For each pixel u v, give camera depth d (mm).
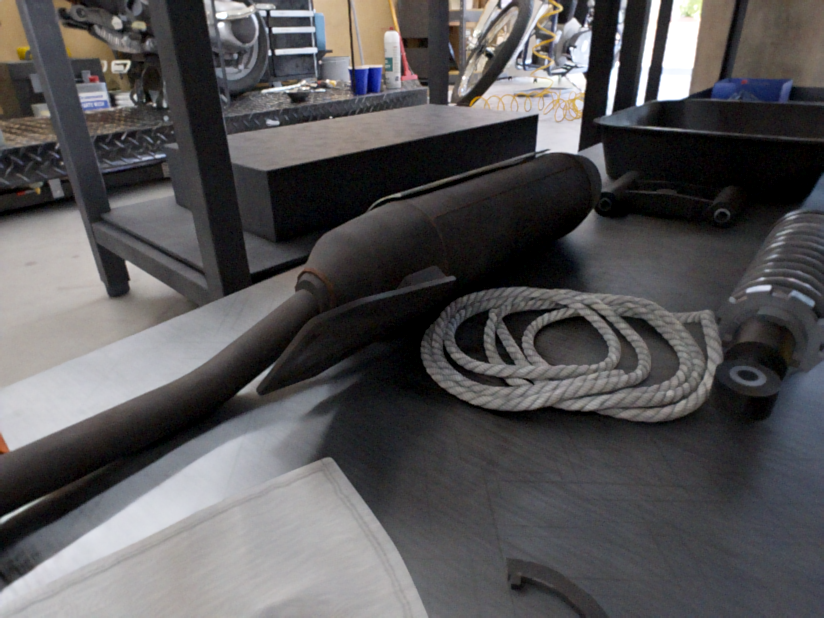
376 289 362
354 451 307
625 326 410
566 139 2243
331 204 805
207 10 1874
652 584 229
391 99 2289
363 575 235
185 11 504
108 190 1672
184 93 526
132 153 1531
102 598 229
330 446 311
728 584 229
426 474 290
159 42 523
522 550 246
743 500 269
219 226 593
